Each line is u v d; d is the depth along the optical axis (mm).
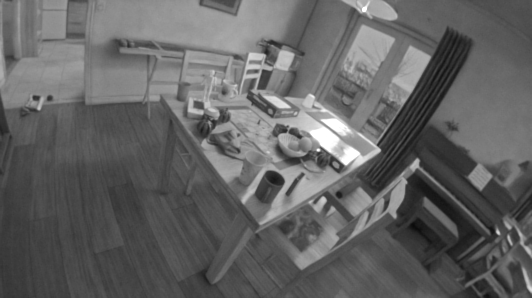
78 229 999
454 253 1744
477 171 1539
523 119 1222
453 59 1651
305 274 832
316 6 3016
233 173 779
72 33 3430
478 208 1484
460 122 1843
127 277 924
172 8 1907
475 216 1465
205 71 1489
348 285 1312
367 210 946
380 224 578
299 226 1063
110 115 1970
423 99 2054
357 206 1385
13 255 681
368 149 1548
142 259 1040
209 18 2236
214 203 1580
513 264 1205
